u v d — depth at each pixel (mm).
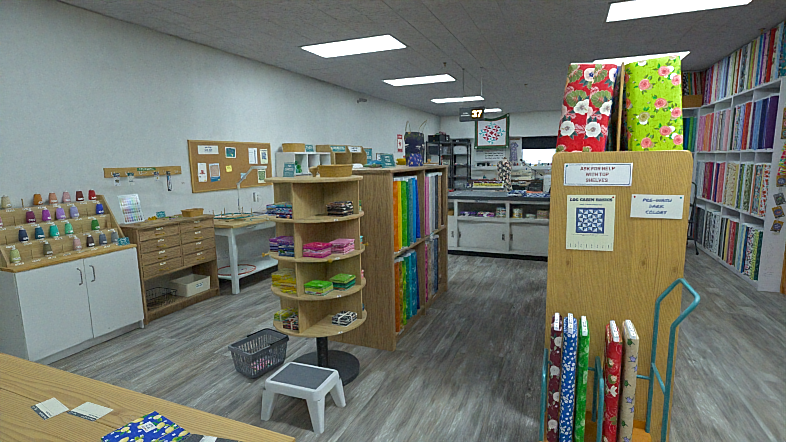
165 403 1266
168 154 4401
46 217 3243
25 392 1340
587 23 4214
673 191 1902
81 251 3325
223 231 4607
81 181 3621
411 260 3603
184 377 2877
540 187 12994
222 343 3403
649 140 1959
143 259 3760
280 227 2829
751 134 4778
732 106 5381
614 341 1797
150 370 2982
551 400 1935
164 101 4332
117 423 1172
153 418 1158
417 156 3874
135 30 4014
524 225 5872
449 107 11169
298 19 3946
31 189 3284
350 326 2664
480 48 5121
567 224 2094
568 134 2088
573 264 2113
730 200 5300
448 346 3279
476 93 8769
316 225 2686
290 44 4800
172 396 2647
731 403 2472
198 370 2970
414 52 5266
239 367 2976
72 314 3188
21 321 2900
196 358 3151
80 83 3582
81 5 3501
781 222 4305
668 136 1928
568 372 1877
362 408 2485
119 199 3833
